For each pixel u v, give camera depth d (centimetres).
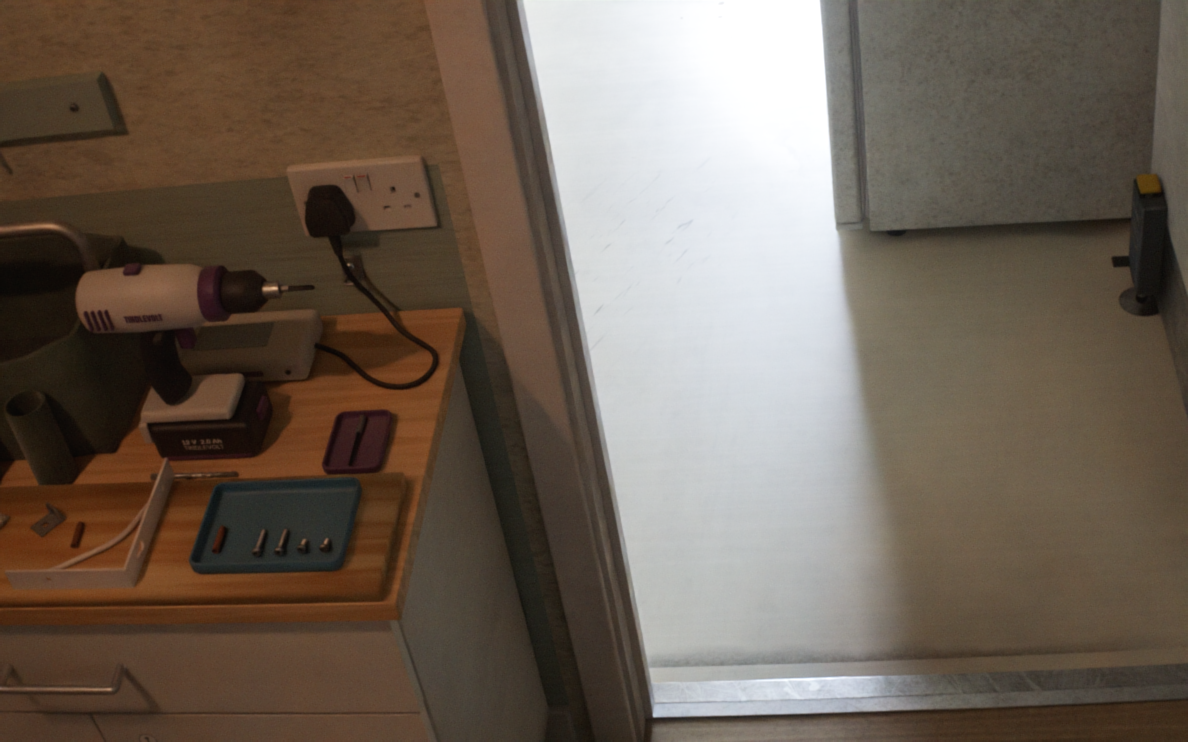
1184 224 258.7
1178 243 264.7
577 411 194.8
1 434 172.1
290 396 176.8
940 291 300.1
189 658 162.7
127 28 165.2
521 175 173.3
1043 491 260.0
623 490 273.5
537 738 219.4
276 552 155.8
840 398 282.7
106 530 162.4
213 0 162.4
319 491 161.9
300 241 181.4
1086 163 296.0
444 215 177.5
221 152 174.4
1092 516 254.5
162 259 184.6
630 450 280.4
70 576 155.7
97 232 182.8
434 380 175.4
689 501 269.5
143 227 181.8
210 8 163.0
